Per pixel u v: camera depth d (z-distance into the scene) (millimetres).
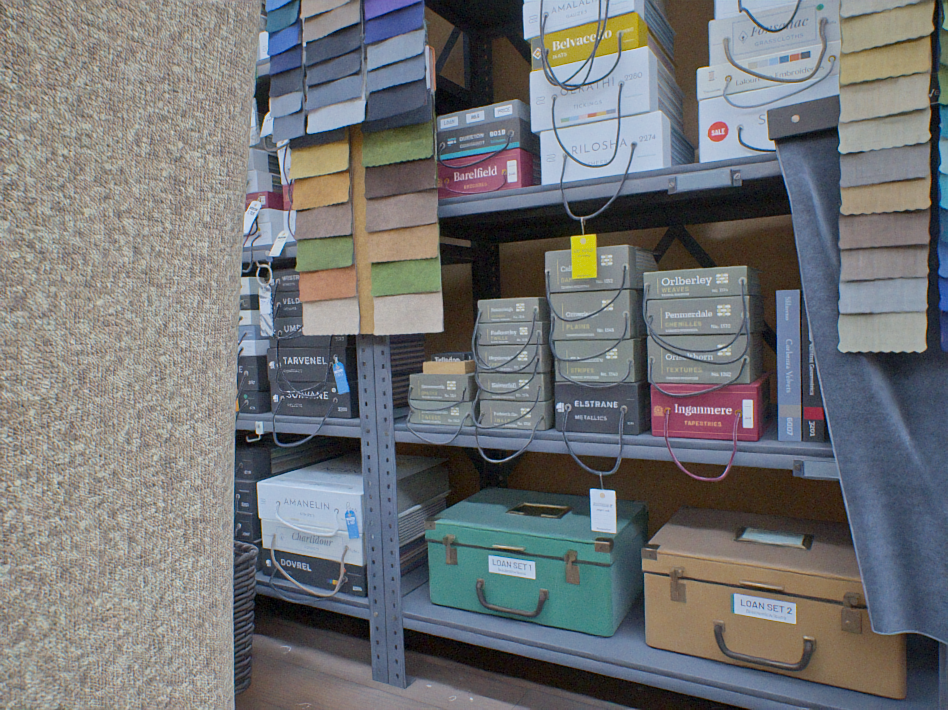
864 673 940
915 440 833
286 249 1357
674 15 1476
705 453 982
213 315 302
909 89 776
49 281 236
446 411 1220
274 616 1623
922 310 787
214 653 318
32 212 228
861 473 849
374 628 1307
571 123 1066
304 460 1649
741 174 933
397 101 1099
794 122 868
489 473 1655
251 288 1446
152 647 287
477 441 1155
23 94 221
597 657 1086
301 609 1656
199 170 287
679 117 1221
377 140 1176
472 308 1773
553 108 1067
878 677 932
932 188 808
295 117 1224
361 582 1341
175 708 299
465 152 1180
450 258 1694
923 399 823
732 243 1449
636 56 1011
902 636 917
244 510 1504
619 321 1052
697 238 1483
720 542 1103
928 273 812
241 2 295
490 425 1174
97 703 266
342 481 1447
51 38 227
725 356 980
